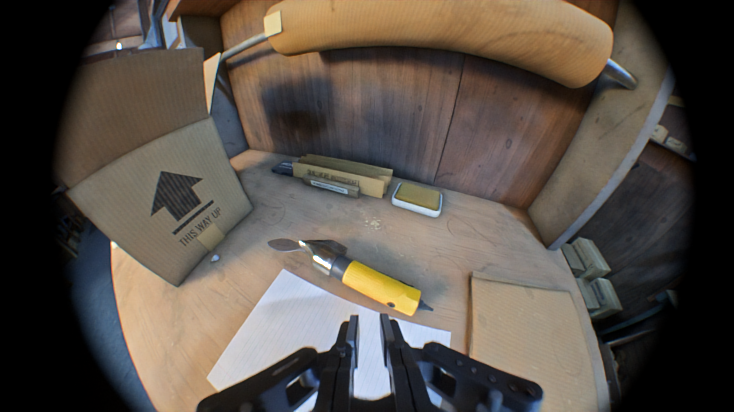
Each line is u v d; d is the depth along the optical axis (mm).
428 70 297
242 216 318
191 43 260
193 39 258
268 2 256
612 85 107
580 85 120
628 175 523
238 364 116
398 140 428
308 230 316
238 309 174
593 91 156
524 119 274
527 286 204
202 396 67
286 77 405
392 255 282
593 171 176
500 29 122
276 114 505
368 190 402
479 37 145
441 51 262
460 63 263
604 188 150
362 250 288
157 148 126
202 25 257
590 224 889
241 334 147
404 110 373
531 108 253
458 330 176
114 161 70
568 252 859
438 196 379
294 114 482
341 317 192
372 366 143
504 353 132
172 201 162
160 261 140
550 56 115
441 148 399
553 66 124
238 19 296
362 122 430
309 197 401
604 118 142
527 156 316
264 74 415
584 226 959
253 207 357
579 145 214
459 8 122
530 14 89
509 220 360
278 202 378
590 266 667
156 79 85
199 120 180
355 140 473
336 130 472
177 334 111
